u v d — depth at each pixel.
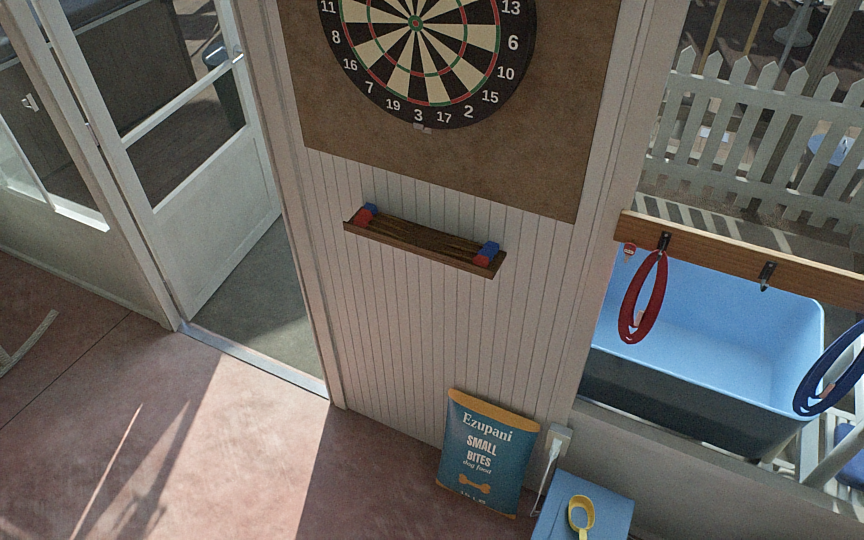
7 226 2.950
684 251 1.199
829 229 3.256
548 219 1.327
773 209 3.243
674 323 2.121
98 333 2.765
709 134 3.133
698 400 1.662
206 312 2.855
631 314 1.344
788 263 1.111
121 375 2.595
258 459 2.308
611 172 1.176
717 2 5.603
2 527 2.123
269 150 1.591
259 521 2.135
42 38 1.821
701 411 1.693
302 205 1.686
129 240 2.357
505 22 1.019
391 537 2.092
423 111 1.224
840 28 2.589
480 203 1.388
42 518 2.145
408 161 1.387
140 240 2.422
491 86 1.114
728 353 2.033
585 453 1.918
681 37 5.046
